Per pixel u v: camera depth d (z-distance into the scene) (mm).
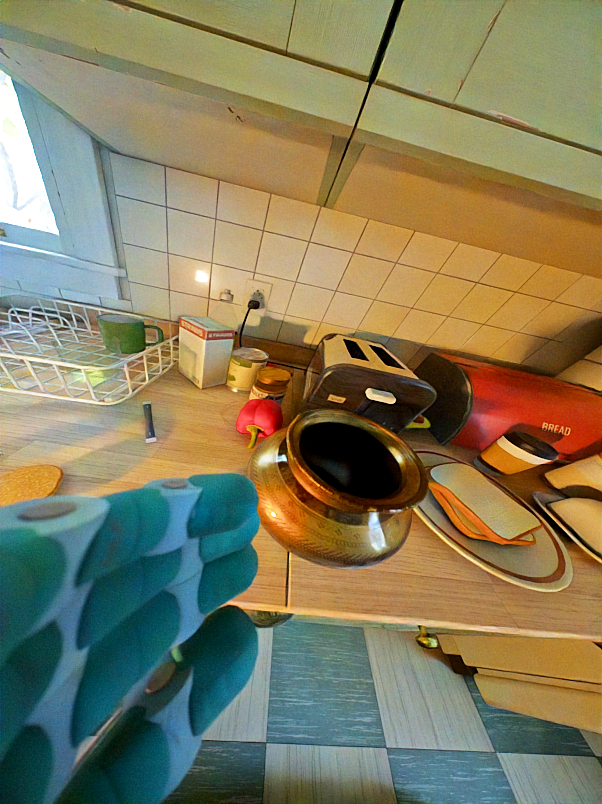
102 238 500
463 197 303
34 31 166
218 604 58
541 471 420
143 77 186
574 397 454
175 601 52
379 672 618
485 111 179
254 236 490
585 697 427
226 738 486
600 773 543
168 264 539
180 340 425
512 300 548
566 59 161
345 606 178
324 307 586
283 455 197
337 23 157
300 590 182
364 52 164
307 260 515
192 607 54
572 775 532
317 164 303
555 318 571
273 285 556
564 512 304
